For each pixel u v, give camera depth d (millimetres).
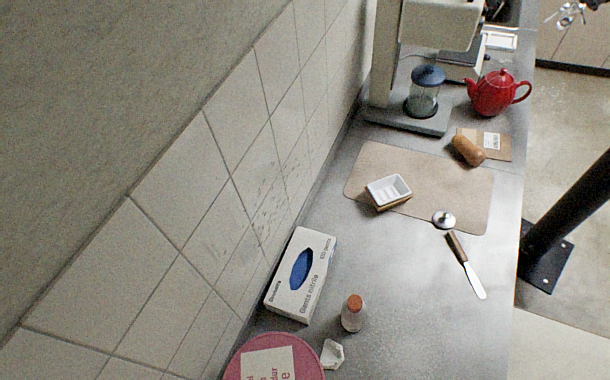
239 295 732
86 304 353
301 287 838
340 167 1130
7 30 231
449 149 1135
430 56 1430
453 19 862
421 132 1176
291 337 656
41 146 273
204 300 591
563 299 1700
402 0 912
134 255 398
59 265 317
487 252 920
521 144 1122
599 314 1648
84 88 292
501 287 864
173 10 357
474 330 812
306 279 848
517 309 927
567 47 2472
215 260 587
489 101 1133
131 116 346
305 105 779
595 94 2491
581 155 2191
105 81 308
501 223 966
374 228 990
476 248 929
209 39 422
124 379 446
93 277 351
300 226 936
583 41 2404
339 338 827
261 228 741
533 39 1438
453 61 1248
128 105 339
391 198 1013
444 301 856
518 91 1266
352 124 1240
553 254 1821
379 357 796
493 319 823
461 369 768
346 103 1126
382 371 779
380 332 827
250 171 615
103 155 328
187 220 477
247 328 820
